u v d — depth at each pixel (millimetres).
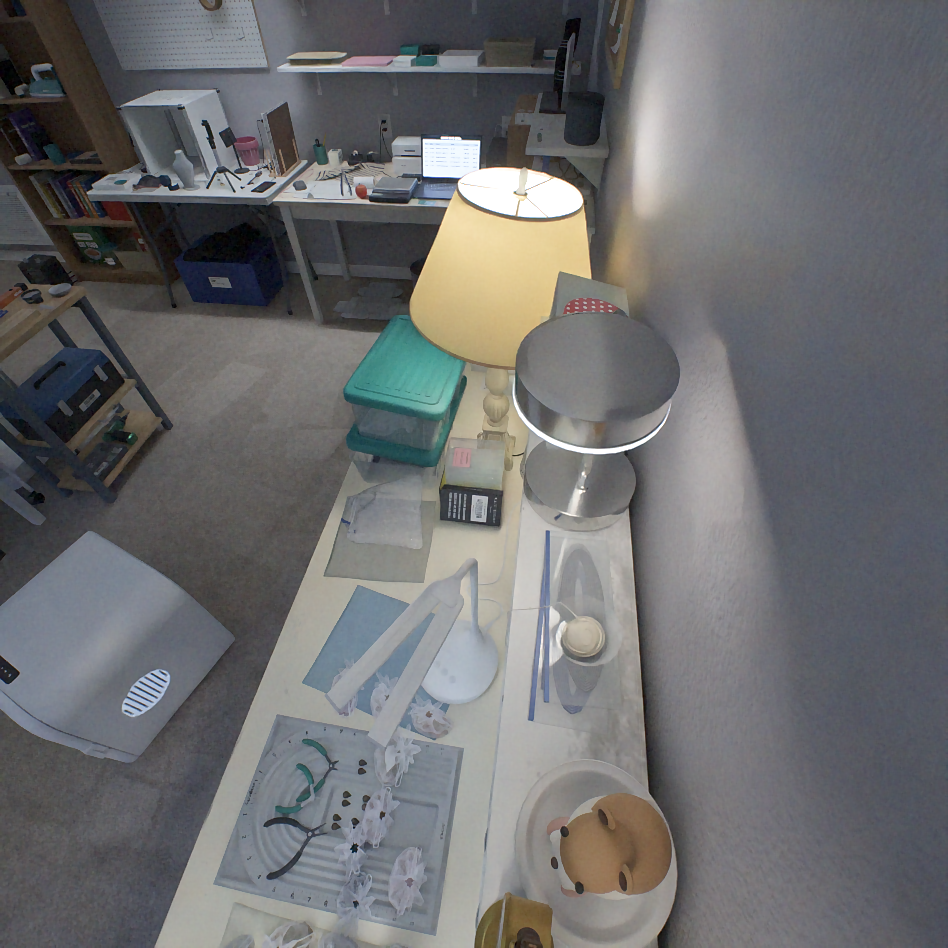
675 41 537
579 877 244
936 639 135
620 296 586
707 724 280
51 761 1409
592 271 1226
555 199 825
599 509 446
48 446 1840
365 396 970
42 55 2526
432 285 787
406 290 3207
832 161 210
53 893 1205
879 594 159
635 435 254
